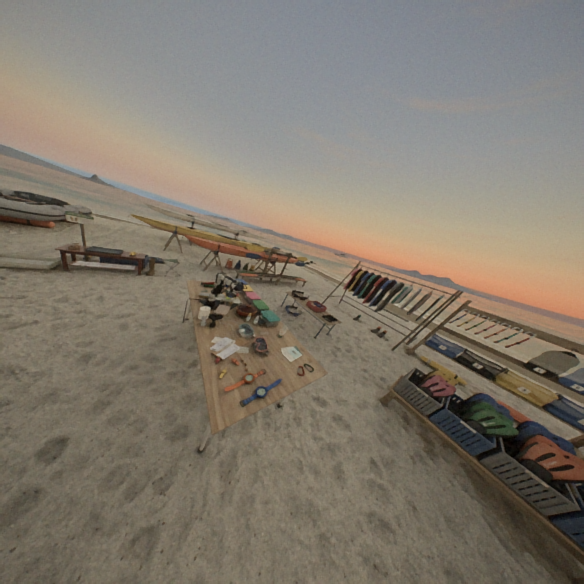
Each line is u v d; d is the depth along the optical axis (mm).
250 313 1366
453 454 1380
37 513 655
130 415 1025
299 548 748
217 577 637
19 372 1072
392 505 973
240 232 7661
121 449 880
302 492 919
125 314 1850
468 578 802
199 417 1118
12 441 804
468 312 2505
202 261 4502
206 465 913
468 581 793
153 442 940
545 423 2133
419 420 1447
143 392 1165
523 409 2292
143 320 1841
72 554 602
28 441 818
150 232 6708
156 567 622
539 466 1016
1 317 1397
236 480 891
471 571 824
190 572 631
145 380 1245
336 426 1325
